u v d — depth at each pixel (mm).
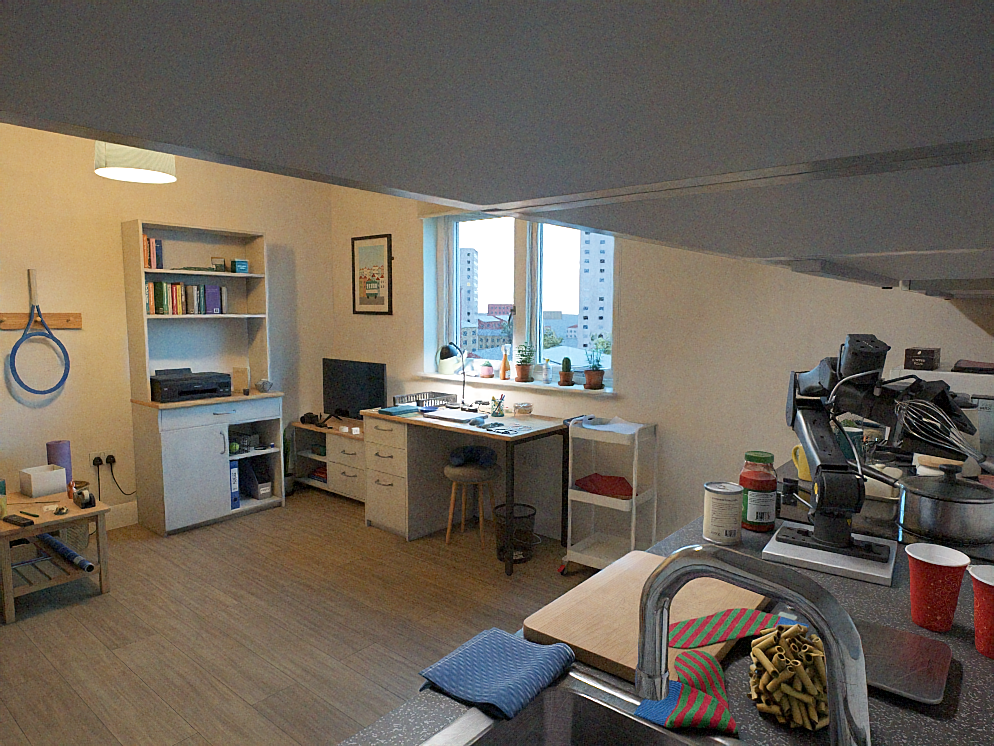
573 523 3661
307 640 2587
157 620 2744
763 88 155
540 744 766
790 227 412
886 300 2590
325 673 2354
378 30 124
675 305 3176
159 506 3735
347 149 218
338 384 4696
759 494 1314
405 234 4406
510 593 3028
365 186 288
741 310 2968
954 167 238
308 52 135
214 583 3115
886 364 2608
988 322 2384
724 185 276
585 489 3205
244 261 4216
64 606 2866
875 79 149
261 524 3968
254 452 4157
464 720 706
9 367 3428
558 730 771
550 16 118
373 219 4612
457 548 3593
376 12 117
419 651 2510
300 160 235
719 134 196
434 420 3516
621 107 171
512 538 3217
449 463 3915
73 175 3592
